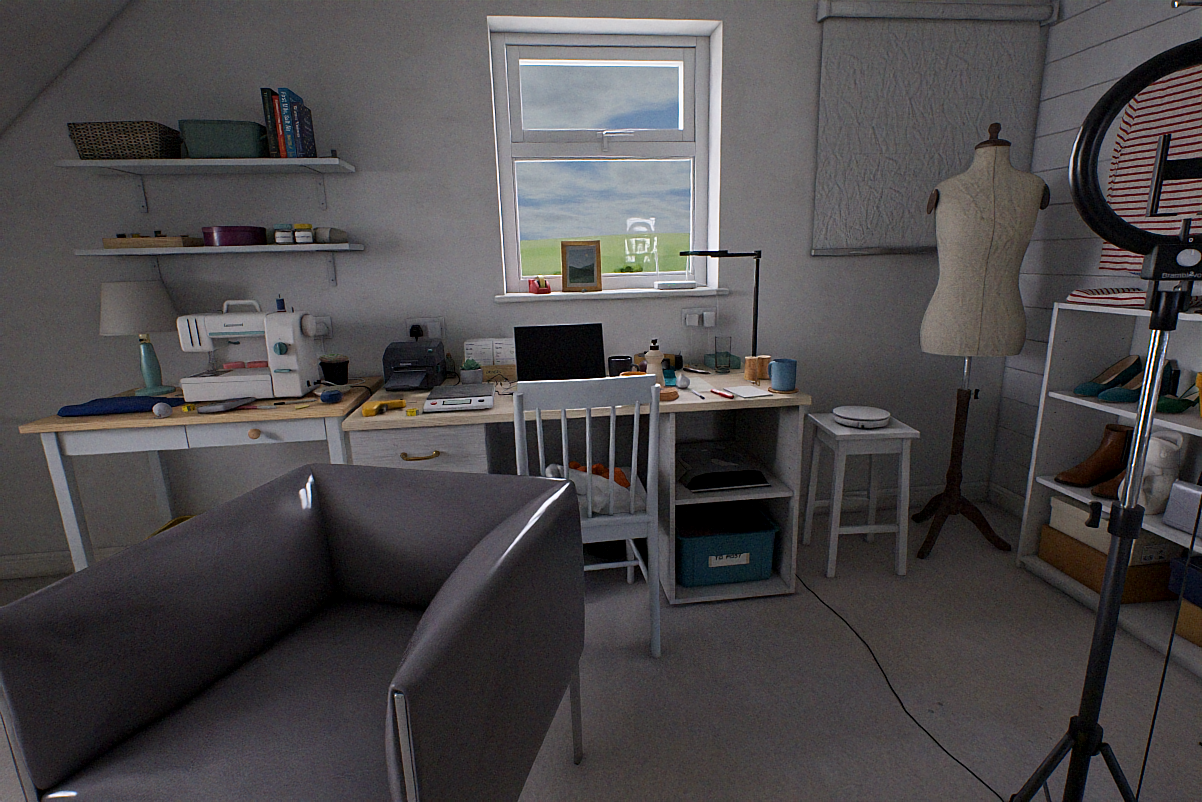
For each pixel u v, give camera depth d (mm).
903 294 2658
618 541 2445
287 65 2162
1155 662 1780
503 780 957
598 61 2460
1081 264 2387
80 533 1923
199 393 2020
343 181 2272
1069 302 2083
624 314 2522
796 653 1860
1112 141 2235
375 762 904
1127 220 1983
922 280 2654
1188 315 1674
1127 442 2108
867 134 2457
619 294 2465
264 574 1176
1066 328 2108
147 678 991
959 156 2525
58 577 2436
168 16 2084
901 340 2706
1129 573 1957
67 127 2121
